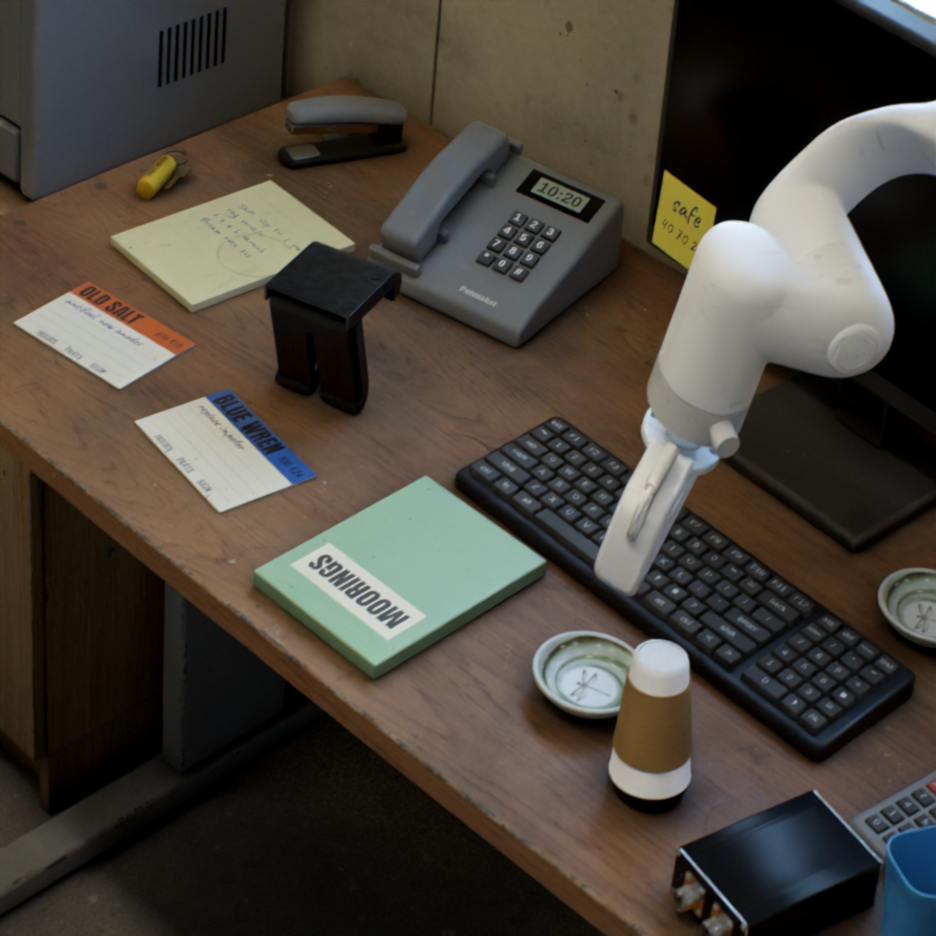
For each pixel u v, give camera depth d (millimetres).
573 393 2333
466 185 2470
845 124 1741
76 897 2836
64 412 2224
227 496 2142
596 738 1937
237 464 2182
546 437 2222
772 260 1697
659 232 2344
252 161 2637
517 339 2378
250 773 3041
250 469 2178
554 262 2430
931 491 2234
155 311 2376
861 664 2003
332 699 1957
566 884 1814
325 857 2936
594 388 2343
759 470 2235
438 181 2460
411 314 2417
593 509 2144
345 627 1993
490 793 1874
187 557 2071
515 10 2602
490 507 2158
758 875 1769
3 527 2774
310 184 2608
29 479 2701
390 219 2440
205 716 2952
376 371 2329
